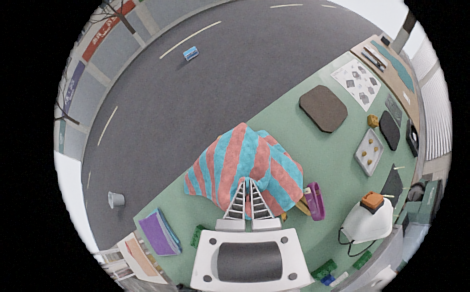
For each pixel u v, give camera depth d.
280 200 0.177
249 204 0.201
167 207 0.225
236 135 0.189
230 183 0.159
